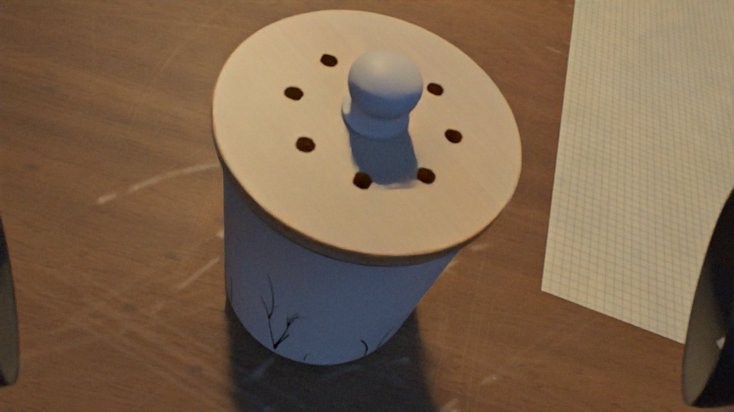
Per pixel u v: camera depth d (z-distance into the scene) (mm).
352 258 134
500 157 158
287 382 224
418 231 138
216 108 144
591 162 331
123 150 264
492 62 362
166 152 269
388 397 230
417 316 252
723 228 107
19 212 237
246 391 218
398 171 147
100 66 288
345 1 362
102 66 289
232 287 208
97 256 234
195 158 271
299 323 185
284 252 149
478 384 241
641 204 322
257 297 186
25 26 291
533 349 257
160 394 211
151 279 234
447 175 150
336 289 157
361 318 178
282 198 134
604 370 259
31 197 241
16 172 246
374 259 133
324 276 151
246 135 142
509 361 251
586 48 393
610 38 406
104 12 309
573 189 316
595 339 267
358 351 214
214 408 212
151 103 283
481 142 159
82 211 243
